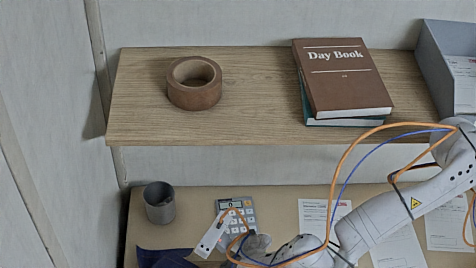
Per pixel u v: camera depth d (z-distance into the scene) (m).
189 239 1.367
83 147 1.031
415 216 0.819
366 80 1.002
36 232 0.714
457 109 1.020
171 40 1.124
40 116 0.748
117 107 1.001
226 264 1.095
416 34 1.127
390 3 1.066
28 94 0.691
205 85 0.976
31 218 0.689
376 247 1.361
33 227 0.701
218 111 1.001
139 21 1.083
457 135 0.805
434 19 1.070
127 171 1.439
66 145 0.899
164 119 0.983
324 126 0.981
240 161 1.424
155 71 1.072
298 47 1.061
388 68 1.105
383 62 1.117
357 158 1.434
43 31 0.750
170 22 1.089
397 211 0.811
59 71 0.849
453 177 0.787
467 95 1.051
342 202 1.458
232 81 1.058
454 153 0.796
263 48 1.132
